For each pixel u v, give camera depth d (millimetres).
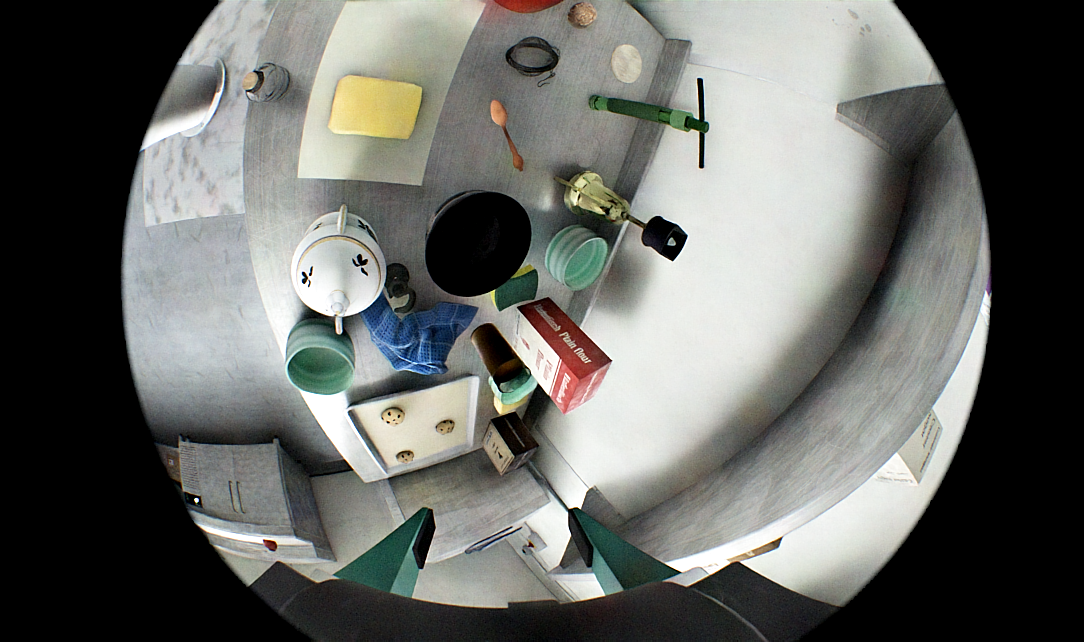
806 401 263
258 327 786
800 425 229
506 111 323
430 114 269
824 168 259
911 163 106
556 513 925
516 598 1071
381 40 174
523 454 726
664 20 404
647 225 351
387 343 348
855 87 156
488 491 763
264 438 942
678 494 478
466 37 230
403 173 290
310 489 1116
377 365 414
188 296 372
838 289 265
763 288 374
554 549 998
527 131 363
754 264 384
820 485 100
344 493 1339
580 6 244
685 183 468
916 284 87
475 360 578
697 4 329
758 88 312
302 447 1244
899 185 142
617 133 464
